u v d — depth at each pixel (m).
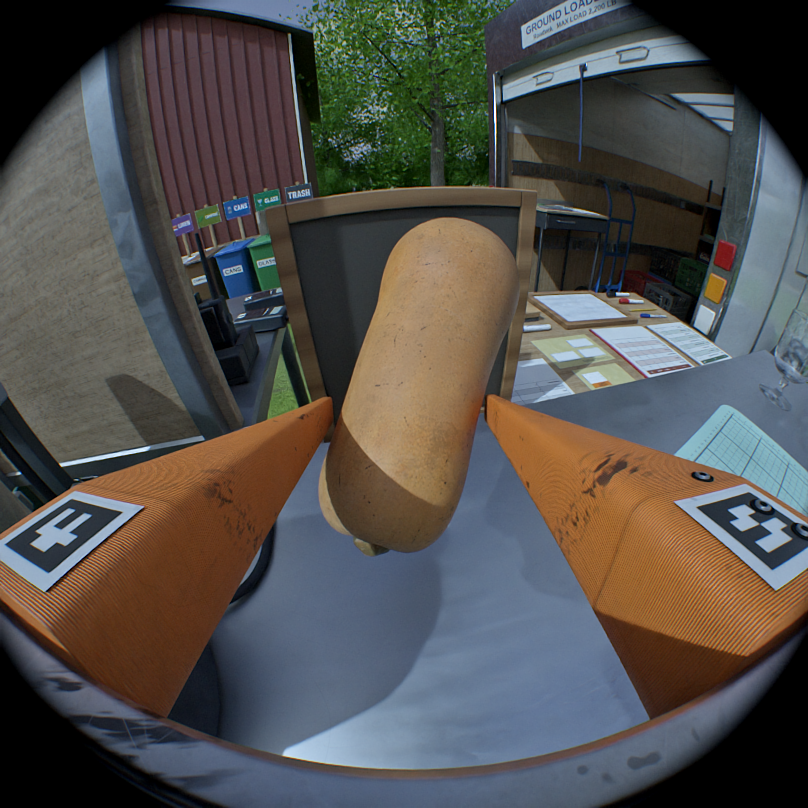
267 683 0.134
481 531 0.211
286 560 0.201
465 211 0.310
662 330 0.766
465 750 0.103
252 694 0.127
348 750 0.106
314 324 0.361
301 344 0.368
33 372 0.238
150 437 0.346
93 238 0.190
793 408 0.257
